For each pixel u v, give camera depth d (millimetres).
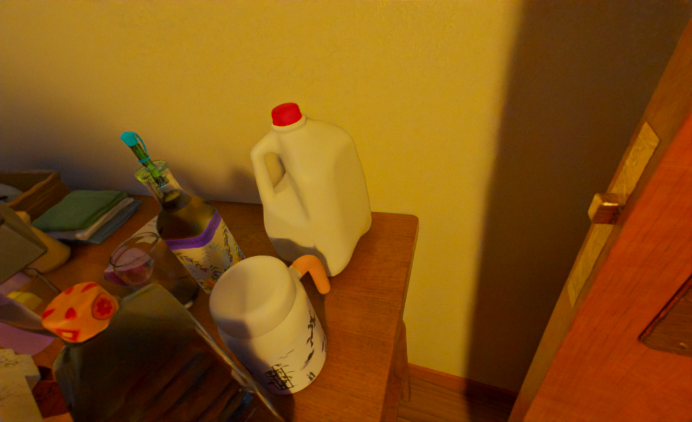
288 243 480
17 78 724
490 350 838
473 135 463
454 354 917
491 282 661
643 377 300
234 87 546
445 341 885
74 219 707
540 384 372
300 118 406
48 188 816
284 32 454
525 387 442
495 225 559
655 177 181
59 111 756
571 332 292
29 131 858
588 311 267
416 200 580
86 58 615
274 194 470
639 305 246
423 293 768
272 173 659
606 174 440
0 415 163
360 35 422
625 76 363
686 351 255
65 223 702
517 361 829
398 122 487
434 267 690
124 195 776
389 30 407
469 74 411
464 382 988
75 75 657
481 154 478
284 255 516
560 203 491
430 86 436
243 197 748
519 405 474
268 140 415
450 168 511
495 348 823
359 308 460
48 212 749
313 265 393
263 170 436
